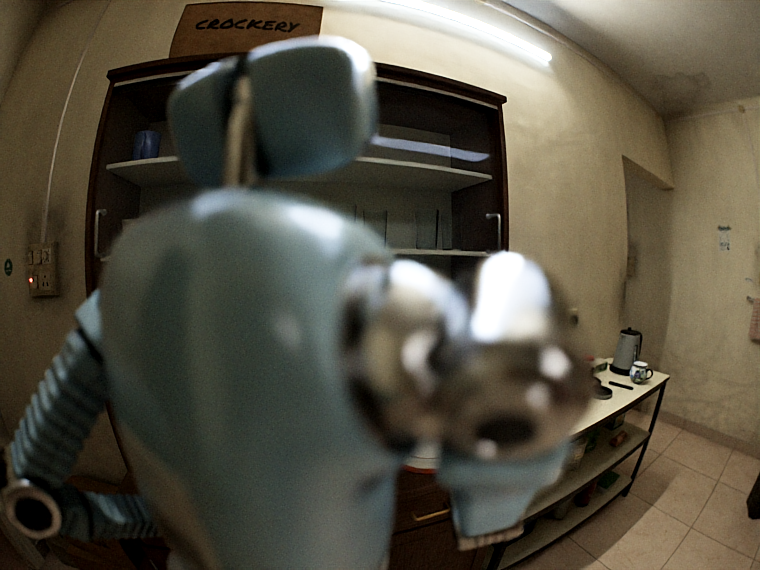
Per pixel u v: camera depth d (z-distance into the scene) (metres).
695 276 1.696
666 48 0.933
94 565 0.454
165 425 0.123
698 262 1.659
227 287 0.113
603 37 1.135
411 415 0.135
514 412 0.121
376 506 0.195
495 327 0.124
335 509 0.144
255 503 0.115
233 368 0.111
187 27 0.495
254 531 0.116
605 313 1.496
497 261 0.178
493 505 0.206
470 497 0.187
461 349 0.128
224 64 0.189
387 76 0.673
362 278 0.173
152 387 0.125
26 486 0.112
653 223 2.085
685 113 1.480
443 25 1.019
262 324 0.116
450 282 0.190
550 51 1.222
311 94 0.188
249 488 0.114
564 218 1.308
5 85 0.353
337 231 0.167
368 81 0.224
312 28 0.619
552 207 1.275
